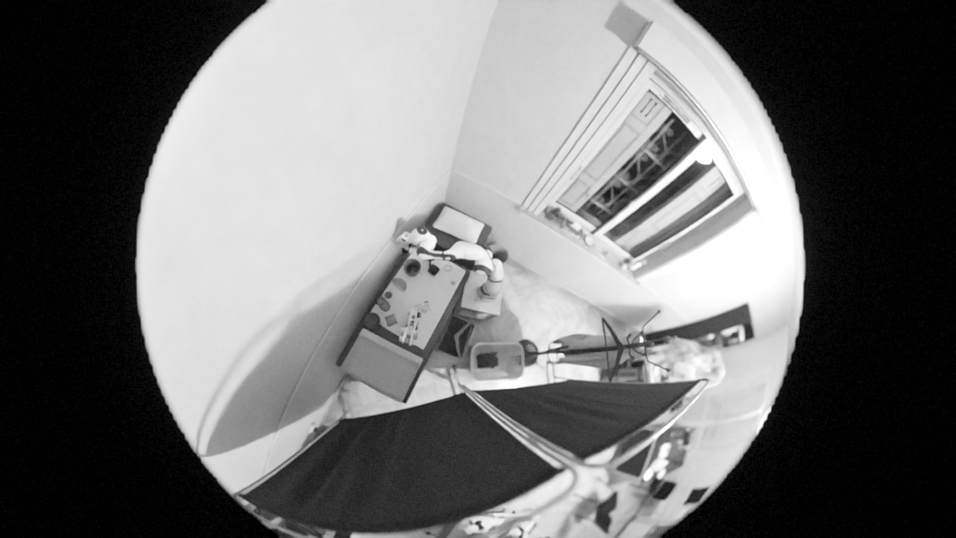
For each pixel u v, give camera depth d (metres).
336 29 0.203
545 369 2.158
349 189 0.672
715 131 0.483
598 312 2.725
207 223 0.199
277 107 0.240
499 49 0.796
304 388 0.874
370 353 1.228
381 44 0.350
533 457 0.457
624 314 2.524
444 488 0.384
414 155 1.008
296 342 0.705
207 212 0.191
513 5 0.515
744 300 1.037
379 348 1.255
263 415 0.493
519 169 1.508
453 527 0.625
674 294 1.717
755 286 0.823
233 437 0.251
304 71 0.234
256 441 0.403
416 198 1.389
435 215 1.884
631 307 2.314
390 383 1.175
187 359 0.141
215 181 0.185
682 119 0.687
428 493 0.363
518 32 0.666
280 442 0.629
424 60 0.557
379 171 0.795
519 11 0.542
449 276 1.645
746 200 0.605
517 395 1.261
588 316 2.644
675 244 1.414
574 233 1.788
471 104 1.188
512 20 0.607
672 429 1.351
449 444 0.666
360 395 1.580
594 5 0.338
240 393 0.359
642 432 1.558
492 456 0.530
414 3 0.281
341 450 0.661
